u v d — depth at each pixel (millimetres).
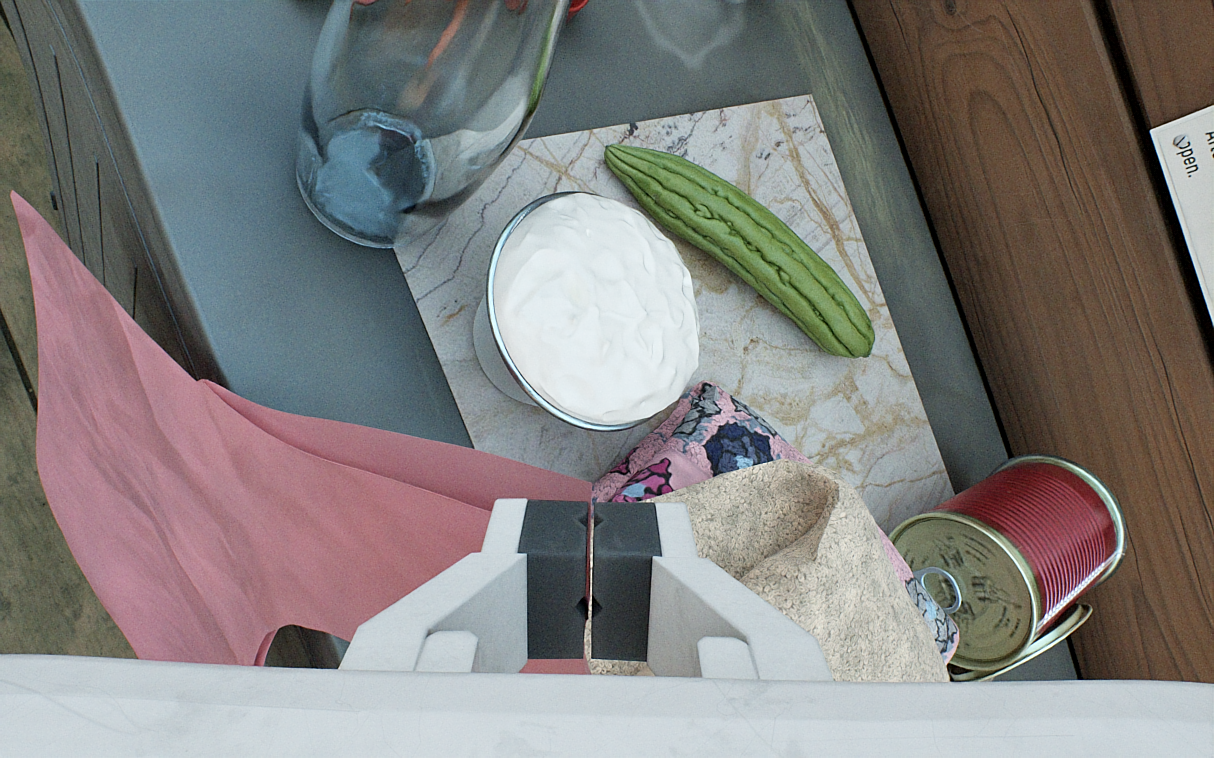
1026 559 352
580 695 62
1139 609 491
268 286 256
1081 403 480
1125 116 409
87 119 405
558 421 311
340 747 56
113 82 239
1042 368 492
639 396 248
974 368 512
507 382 269
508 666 98
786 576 238
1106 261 440
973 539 368
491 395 295
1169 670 489
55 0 350
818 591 237
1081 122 425
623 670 240
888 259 474
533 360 234
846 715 60
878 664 256
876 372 444
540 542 99
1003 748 57
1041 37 426
